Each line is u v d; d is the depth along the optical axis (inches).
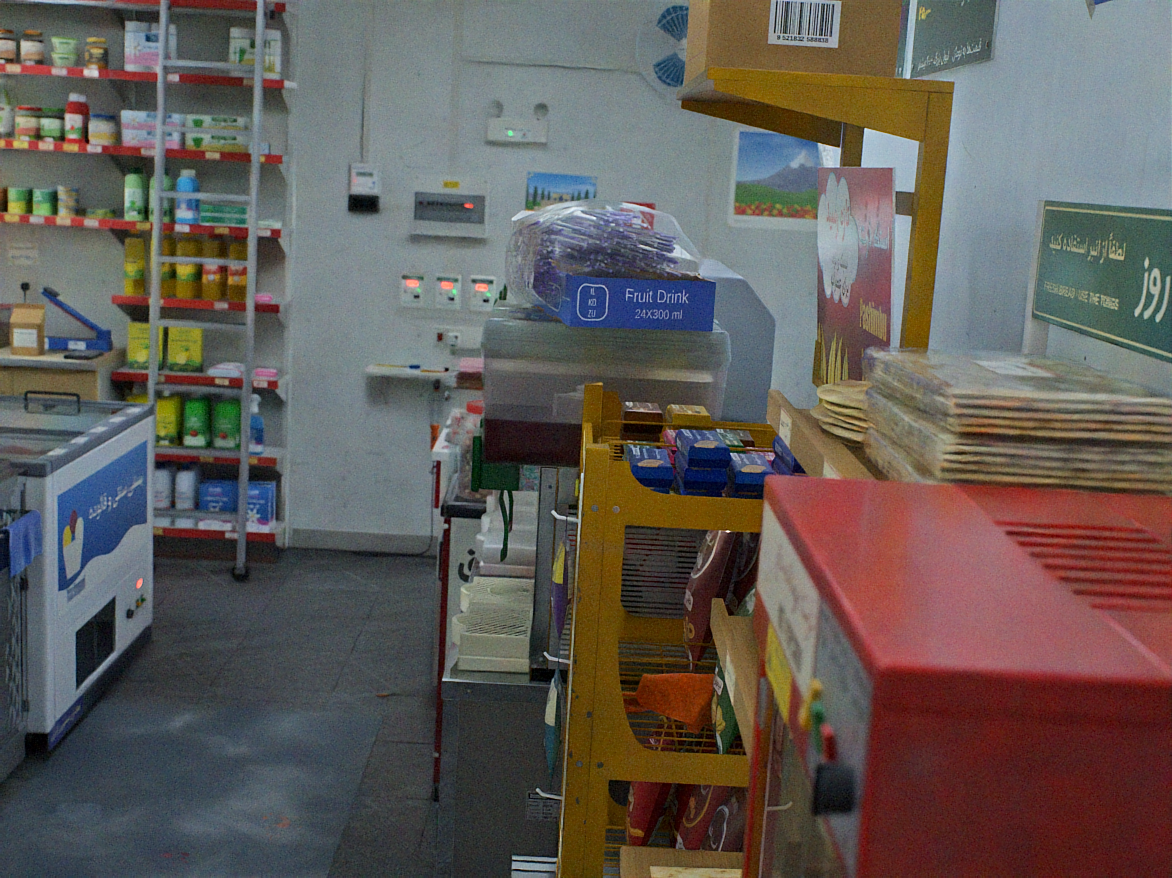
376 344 258.28
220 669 200.80
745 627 73.06
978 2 91.46
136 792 161.02
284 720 183.73
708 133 251.82
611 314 99.66
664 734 95.44
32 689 167.49
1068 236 66.47
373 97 250.65
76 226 242.97
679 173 253.03
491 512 142.32
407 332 257.91
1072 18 74.19
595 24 248.53
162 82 233.28
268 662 204.62
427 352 258.55
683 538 104.06
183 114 250.42
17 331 242.58
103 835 150.65
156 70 239.54
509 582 119.10
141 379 247.59
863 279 80.56
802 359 258.88
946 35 99.14
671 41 242.92
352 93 250.52
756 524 75.36
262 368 252.05
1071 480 48.80
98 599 184.03
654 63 244.10
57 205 248.23
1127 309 58.92
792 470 77.03
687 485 77.18
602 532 75.41
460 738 104.63
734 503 75.16
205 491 251.98
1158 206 61.86
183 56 248.69
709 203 253.34
